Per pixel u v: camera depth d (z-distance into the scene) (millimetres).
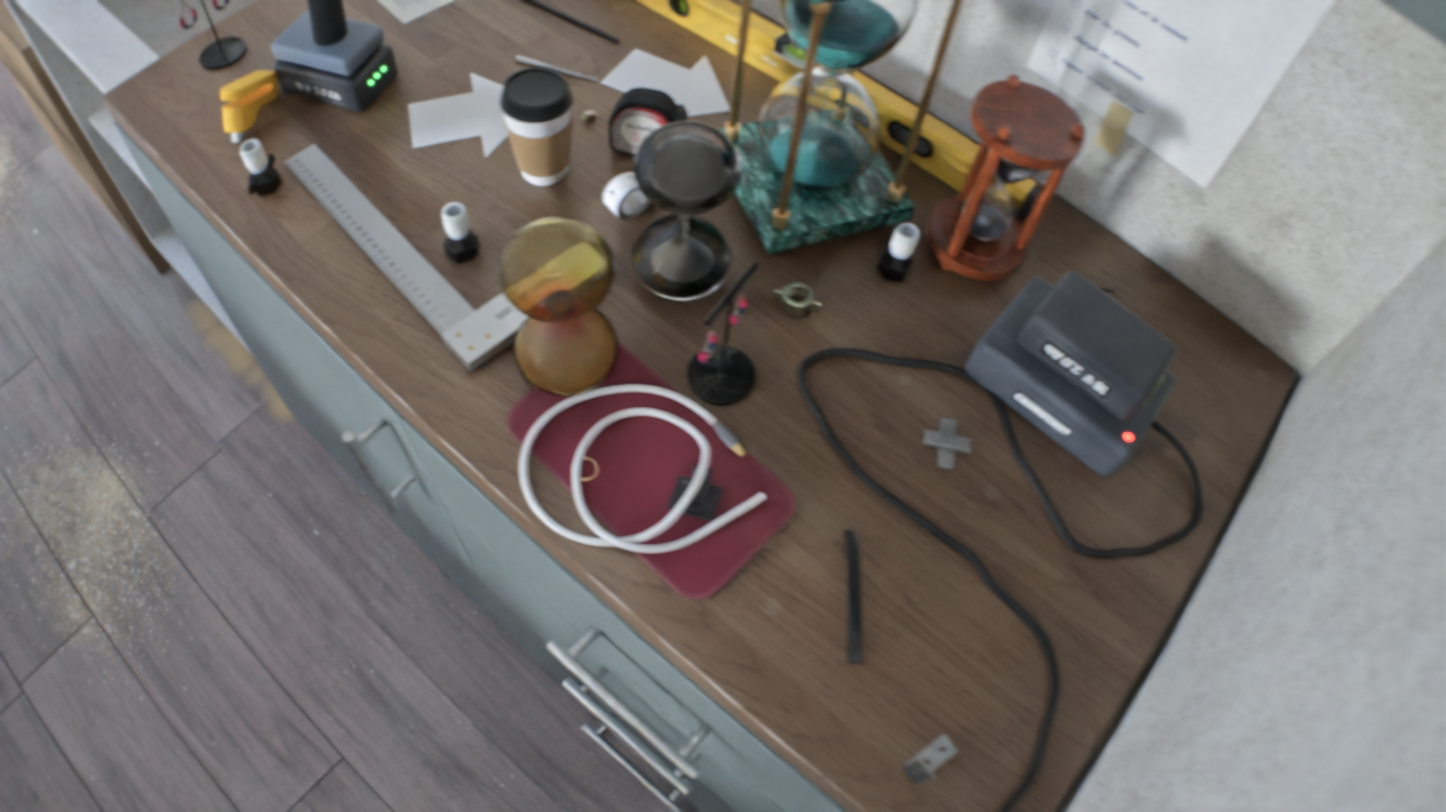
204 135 848
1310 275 745
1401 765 279
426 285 766
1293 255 746
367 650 1495
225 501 1598
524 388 733
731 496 700
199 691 1423
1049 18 764
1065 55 780
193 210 854
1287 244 744
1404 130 591
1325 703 370
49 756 1327
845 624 661
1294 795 339
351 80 838
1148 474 745
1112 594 689
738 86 785
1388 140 607
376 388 757
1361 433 559
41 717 1357
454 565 1241
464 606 1551
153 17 1372
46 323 1748
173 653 1448
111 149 1470
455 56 925
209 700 1418
